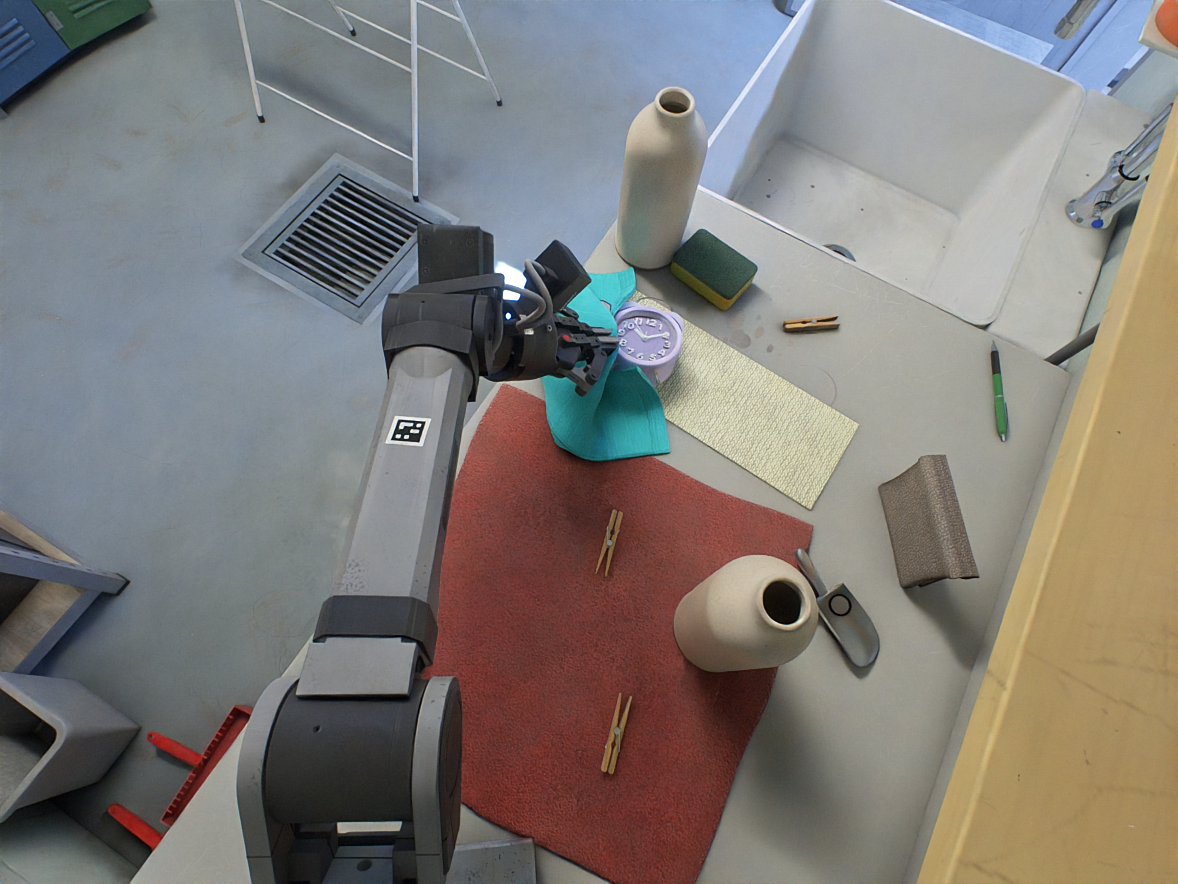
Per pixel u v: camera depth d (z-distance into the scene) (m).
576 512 0.698
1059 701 0.233
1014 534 0.720
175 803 1.323
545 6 2.290
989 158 1.210
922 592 0.690
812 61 1.235
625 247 0.800
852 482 0.732
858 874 0.592
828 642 0.666
